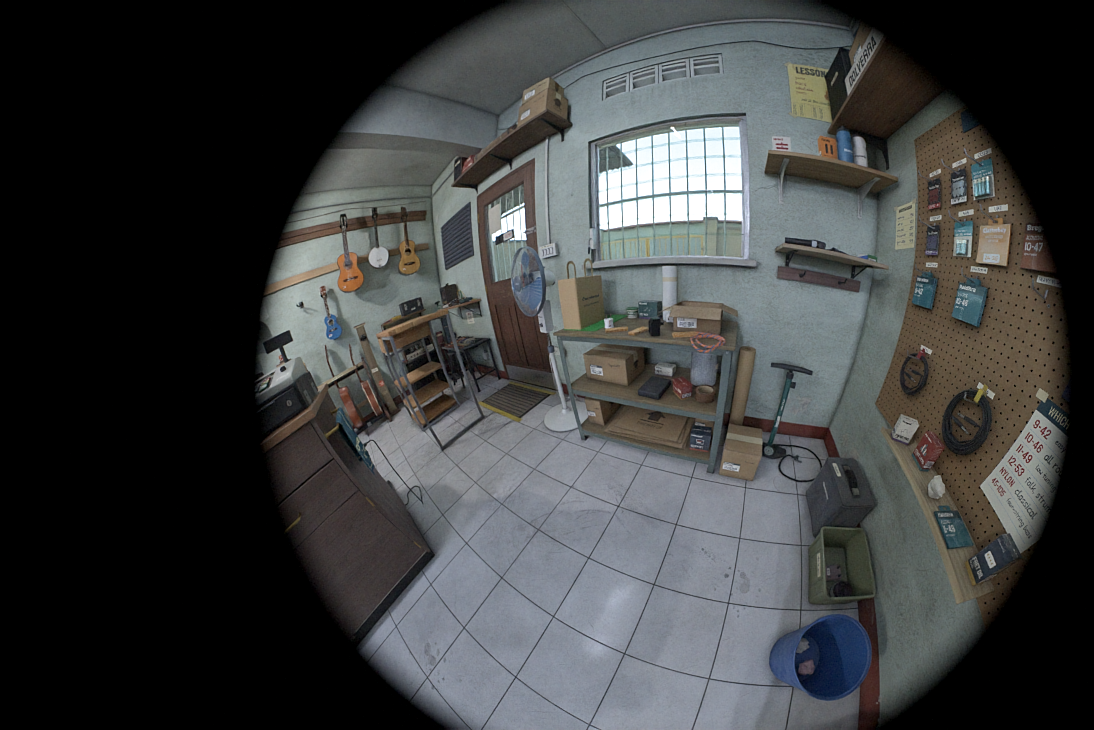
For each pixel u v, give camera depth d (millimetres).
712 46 405
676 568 738
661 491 1105
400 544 396
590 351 1315
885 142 385
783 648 328
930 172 237
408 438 1249
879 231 687
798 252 864
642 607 589
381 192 800
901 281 595
